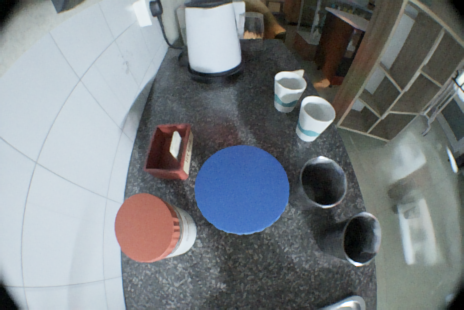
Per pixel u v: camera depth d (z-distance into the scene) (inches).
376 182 43.37
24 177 3.31
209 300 7.79
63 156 5.94
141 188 11.68
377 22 22.64
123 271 8.44
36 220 3.51
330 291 7.45
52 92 4.91
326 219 10.06
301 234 9.73
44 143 4.65
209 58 14.77
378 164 46.46
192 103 15.79
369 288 6.90
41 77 3.96
